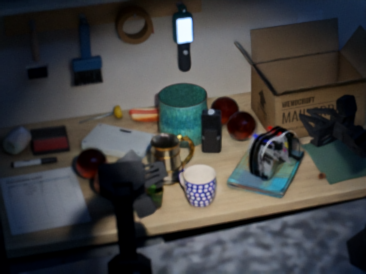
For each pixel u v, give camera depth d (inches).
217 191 111.73
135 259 89.35
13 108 121.73
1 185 111.09
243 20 127.13
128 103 126.81
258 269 100.02
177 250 102.30
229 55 128.67
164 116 118.28
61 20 118.02
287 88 128.69
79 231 104.36
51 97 122.83
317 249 103.15
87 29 117.76
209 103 128.89
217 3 124.86
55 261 104.86
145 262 90.04
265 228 106.09
